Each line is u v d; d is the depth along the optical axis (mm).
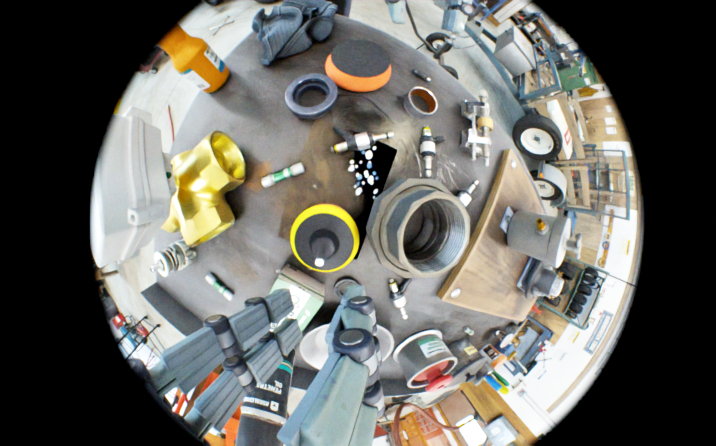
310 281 189
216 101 125
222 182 115
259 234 179
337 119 171
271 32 84
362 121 177
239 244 175
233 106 136
